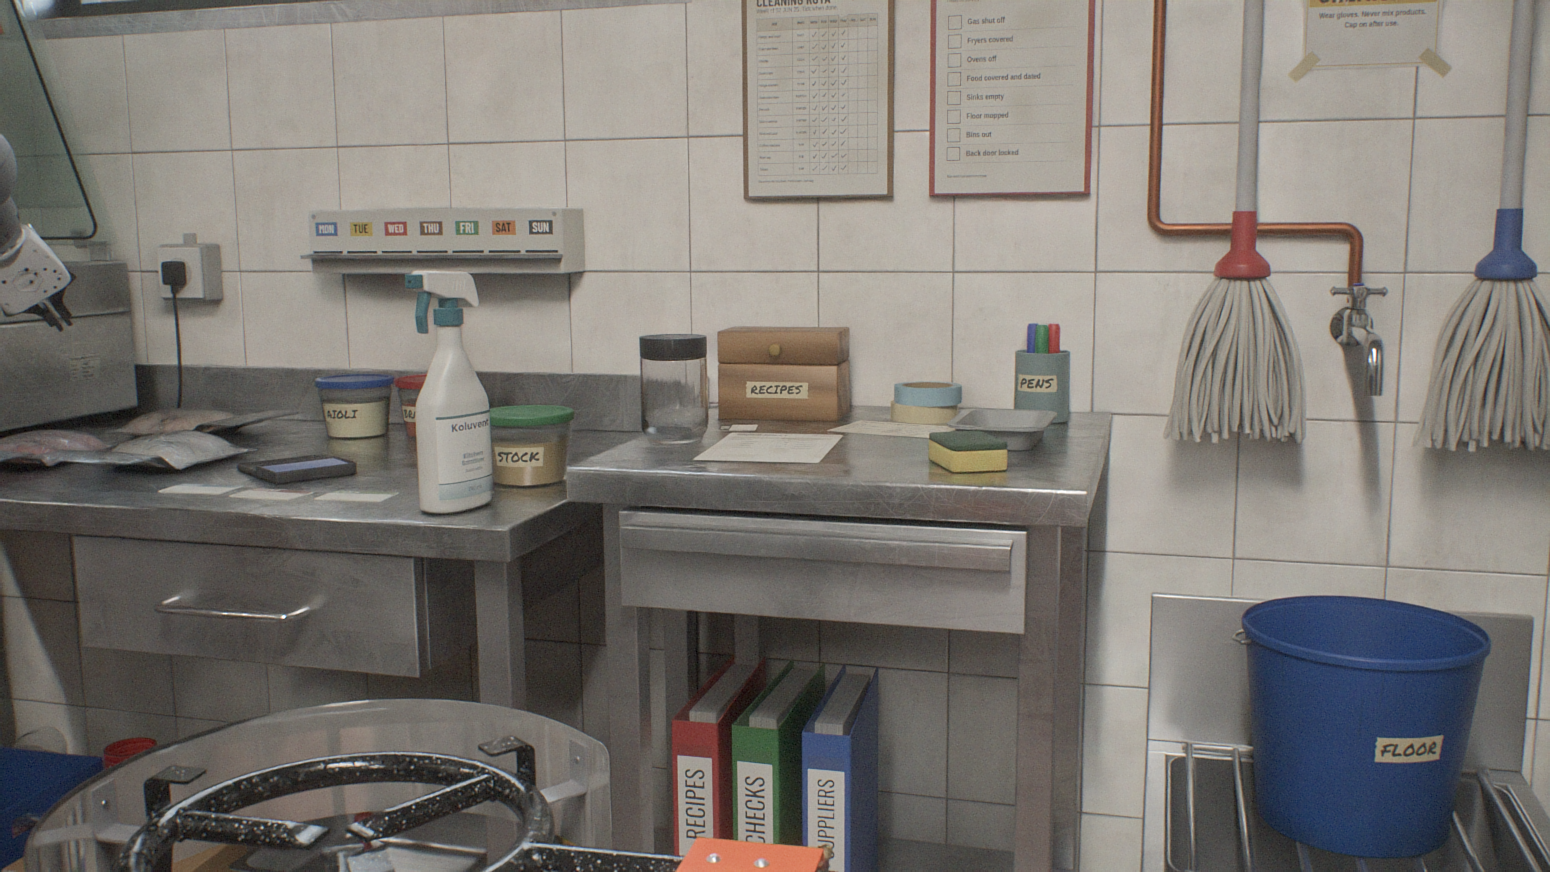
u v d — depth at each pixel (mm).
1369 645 1805
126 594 1675
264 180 2320
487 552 1516
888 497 1483
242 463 1878
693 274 2137
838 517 1962
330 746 1184
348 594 1588
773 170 2060
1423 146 1830
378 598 1577
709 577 1559
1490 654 1886
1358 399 1900
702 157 2105
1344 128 1853
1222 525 1975
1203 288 1934
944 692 2128
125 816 1060
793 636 2182
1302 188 1879
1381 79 1832
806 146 2041
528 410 1789
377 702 1189
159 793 1023
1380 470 1906
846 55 2005
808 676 1973
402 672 1584
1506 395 1706
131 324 2438
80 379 2269
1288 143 1875
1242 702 1988
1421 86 1820
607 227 2164
